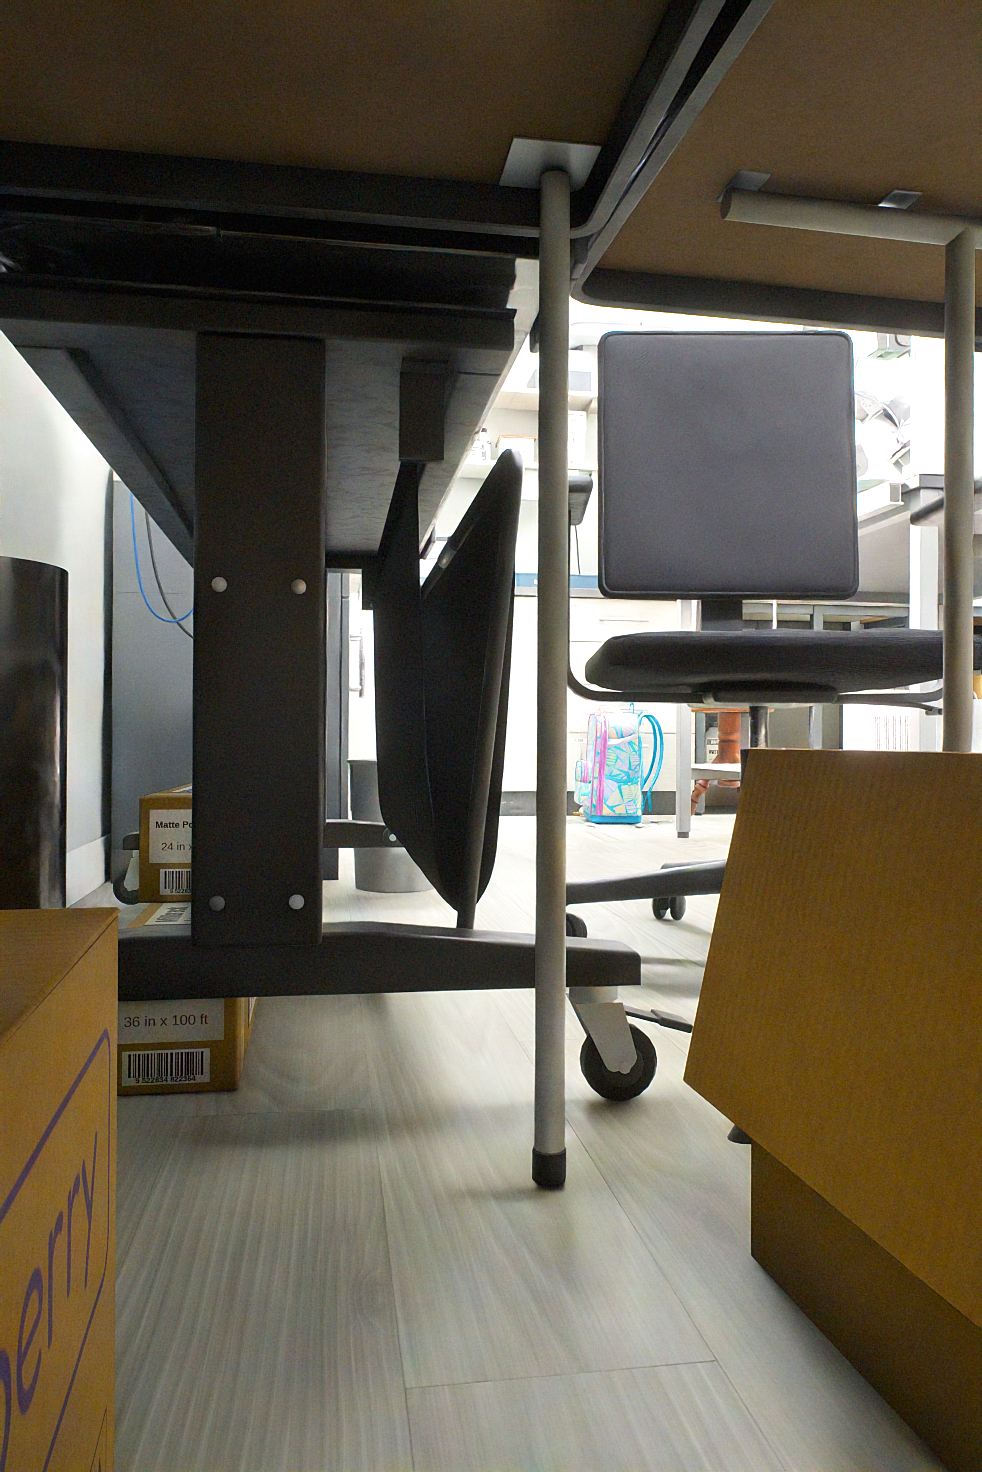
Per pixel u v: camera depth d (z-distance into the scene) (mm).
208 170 711
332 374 978
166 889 1168
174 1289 575
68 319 792
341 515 1595
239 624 810
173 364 954
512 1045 1037
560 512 712
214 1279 586
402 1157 758
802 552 1716
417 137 685
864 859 478
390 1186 709
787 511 1722
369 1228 648
